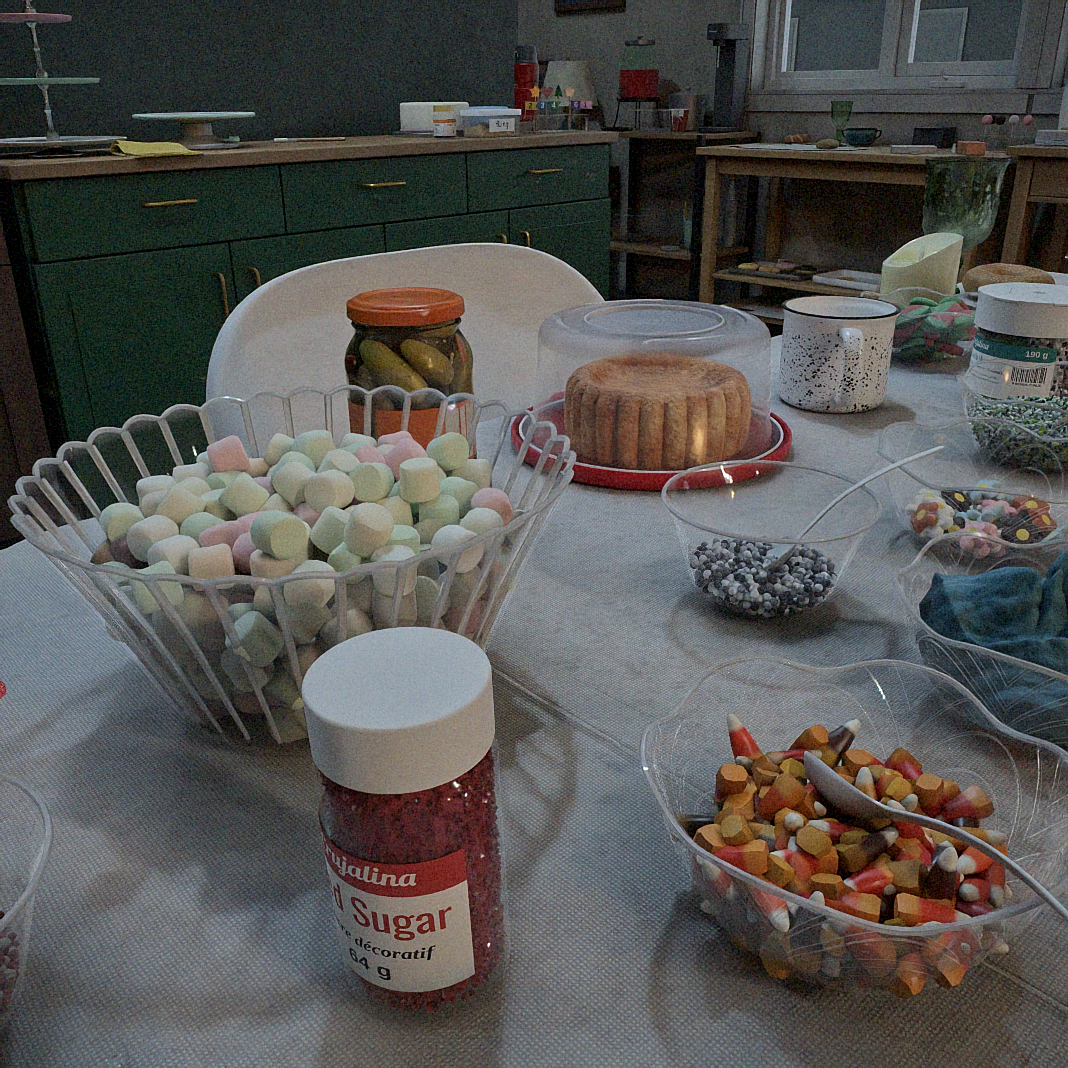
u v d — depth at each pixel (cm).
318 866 33.4
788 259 457.2
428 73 305.7
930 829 30.1
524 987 28.7
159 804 36.5
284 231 238.7
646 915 31.1
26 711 42.2
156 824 35.5
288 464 39.7
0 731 40.9
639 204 509.0
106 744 39.9
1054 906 23.0
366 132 296.7
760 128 448.1
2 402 208.4
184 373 231.0
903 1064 26.2
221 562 35.3
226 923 31.3
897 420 77.7
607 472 64.2
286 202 236.9
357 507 35.4
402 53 297.5
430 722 23.5
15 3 225.0
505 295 98.7
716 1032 27.2
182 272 224.2
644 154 497.7
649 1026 27.4
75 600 51.0
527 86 310.0
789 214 450.2
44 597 51.5
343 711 24.0
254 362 80.6
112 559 39.2
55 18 207.3
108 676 44.4
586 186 304.1
